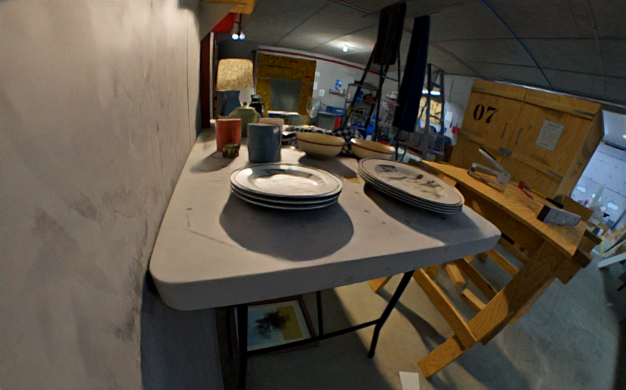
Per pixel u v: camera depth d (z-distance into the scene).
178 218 0.286
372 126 8.235
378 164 0.497
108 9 0.084
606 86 1.194
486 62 2.764
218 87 1.108
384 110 7.762
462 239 0.322
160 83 0.257
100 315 0.113
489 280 1.377
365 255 0.257
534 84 2.492
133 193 0.191
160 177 0.294
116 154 0.149
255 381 0.770
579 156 1.102
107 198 0.137
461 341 0.686
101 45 0.092
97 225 0.122
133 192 0.191
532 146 1.419
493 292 0.853
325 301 1.134
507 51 1.990
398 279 1.315
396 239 0.294
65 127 0.078
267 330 0.951
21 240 0.055
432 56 3.733
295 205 0.309
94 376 0.089
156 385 0.174
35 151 0.059
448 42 2.680
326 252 0.254
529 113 1.337
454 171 0.705
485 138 1.942
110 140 0.135
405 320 1.058
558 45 1.184
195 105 0.746
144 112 0.207
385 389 0.763
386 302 1.155
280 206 0.299
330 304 1.121
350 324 1.027
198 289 0.205
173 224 0.273
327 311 1.083
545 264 0.460
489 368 0.798
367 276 0.277
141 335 0.172
